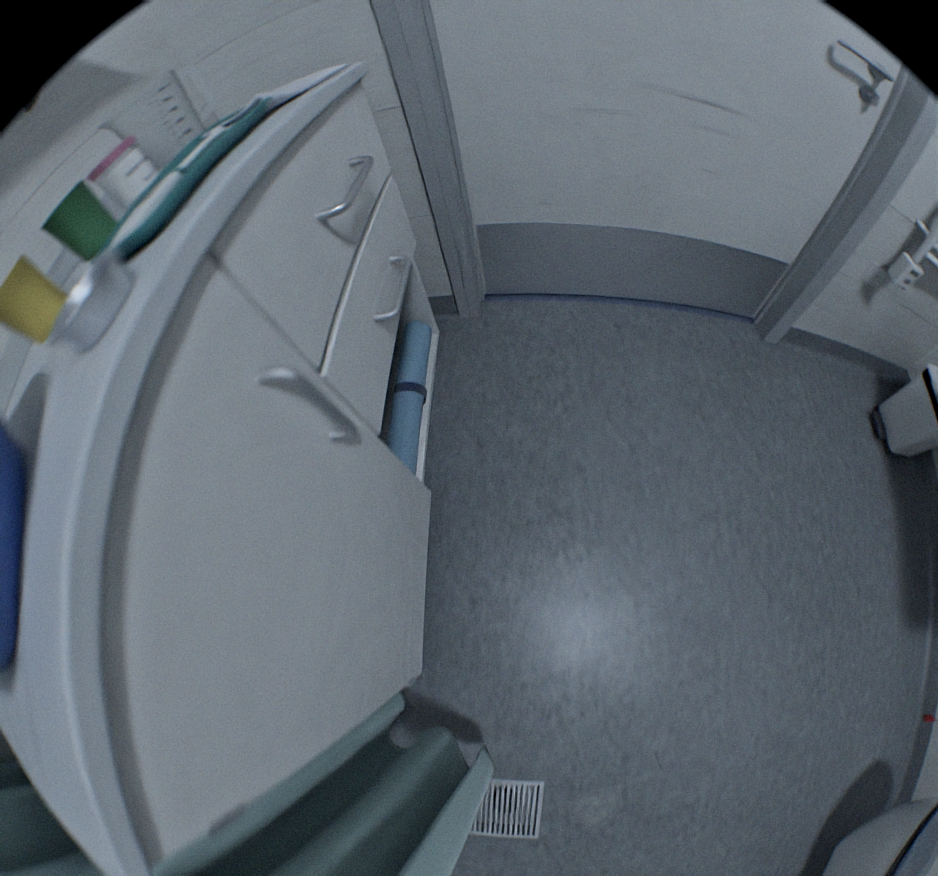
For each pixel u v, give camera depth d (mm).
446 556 935
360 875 271
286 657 284
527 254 888
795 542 831
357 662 430
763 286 807
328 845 279
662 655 828
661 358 976
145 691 135
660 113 389
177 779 139
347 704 393
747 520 862
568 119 457
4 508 85
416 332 782
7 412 155
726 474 892
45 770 74
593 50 273
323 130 221
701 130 397
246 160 145
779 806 671
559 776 796
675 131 423
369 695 460
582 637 861
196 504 190
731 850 663
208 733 178
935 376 503
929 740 490
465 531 942
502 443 976
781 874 588
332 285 326
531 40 270
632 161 537
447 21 226
